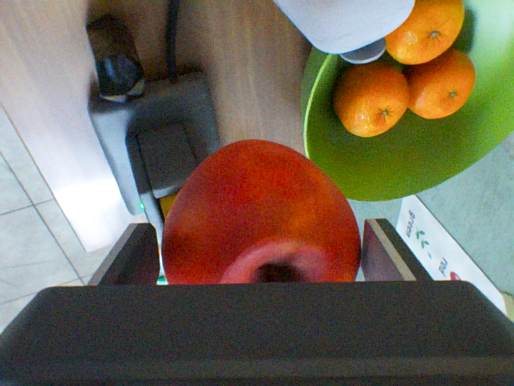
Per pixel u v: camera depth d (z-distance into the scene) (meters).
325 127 0.402
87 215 0.411
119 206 0.417
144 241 0.147
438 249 0.677
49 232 1.456
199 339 0.082
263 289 0.095
